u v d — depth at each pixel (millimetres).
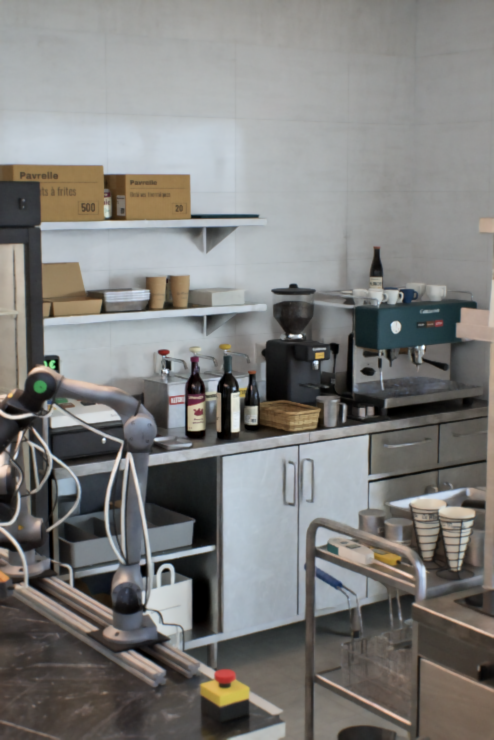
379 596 5045
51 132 4624
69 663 2602
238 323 5221
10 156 4542
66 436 4190
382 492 4957
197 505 4631
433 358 5366
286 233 5308
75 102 4665
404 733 4171
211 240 5027
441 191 5540
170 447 4379
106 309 4616
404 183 5658
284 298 5344
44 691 2457
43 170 4347
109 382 4898
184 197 4701
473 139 5353
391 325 4994
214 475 4517
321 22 5281
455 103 5422
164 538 4465
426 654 2752
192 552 4495
